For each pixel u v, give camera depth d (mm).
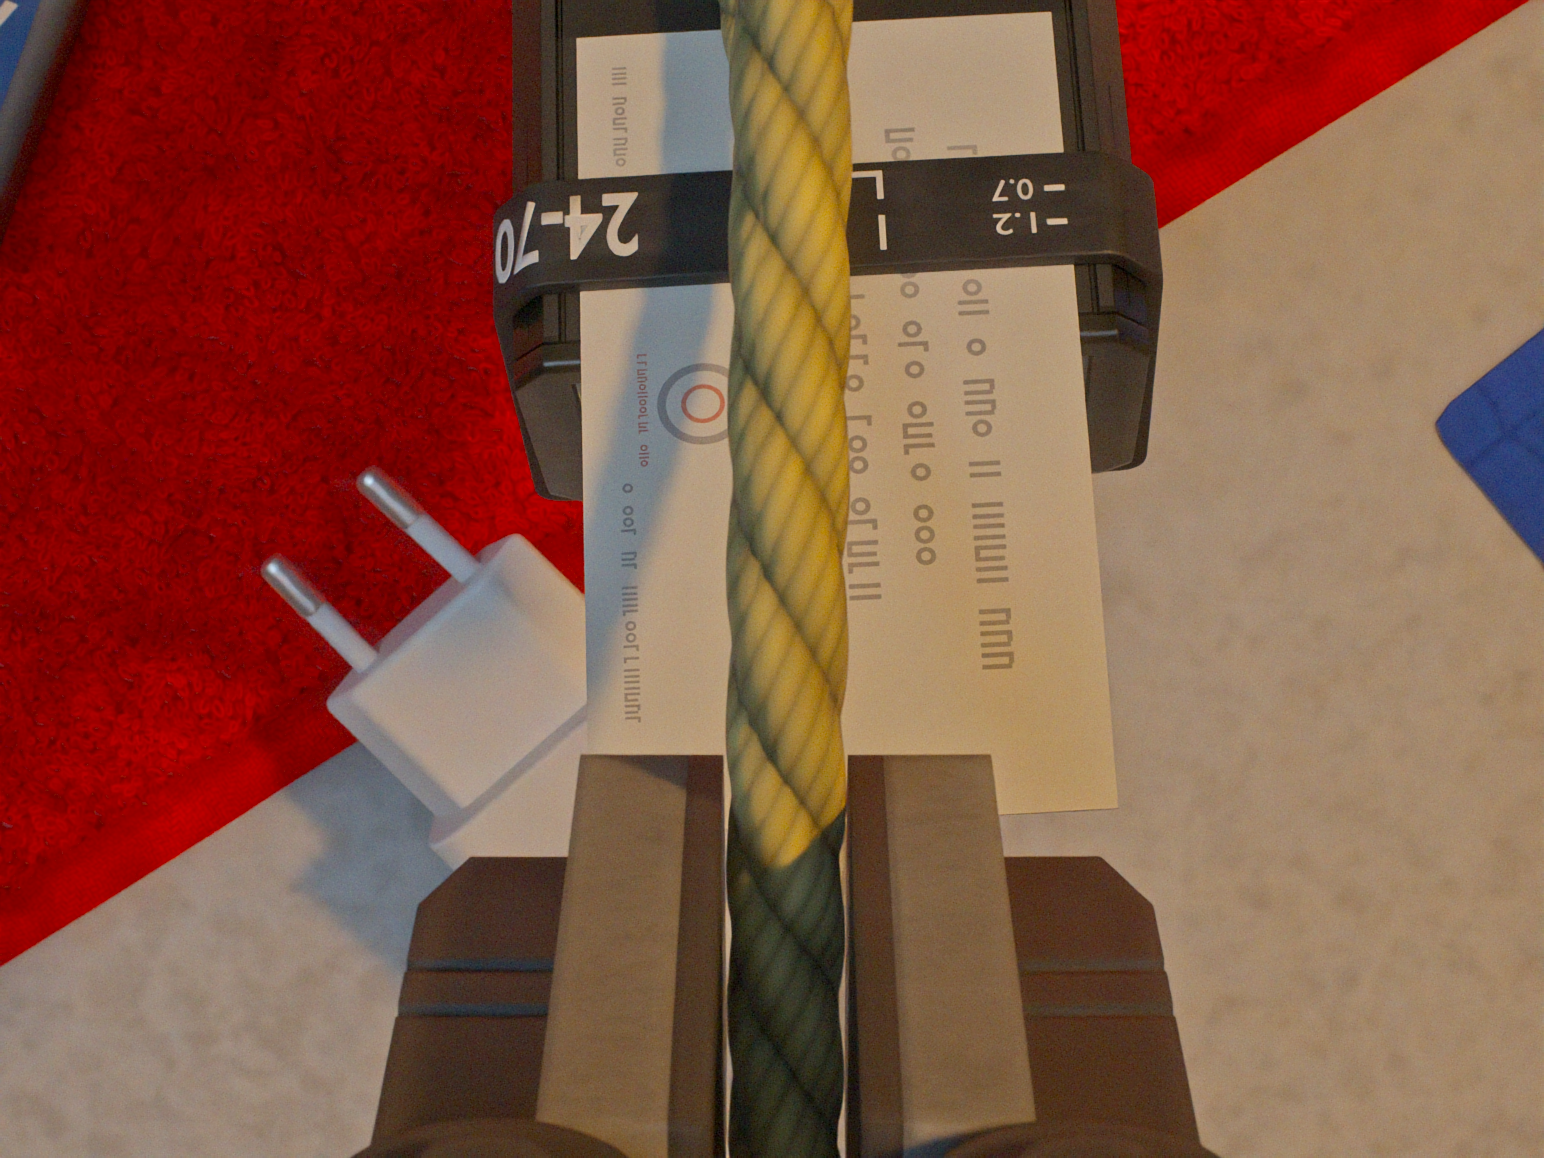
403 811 509
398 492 465
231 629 495
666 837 161
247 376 483
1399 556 495
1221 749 505
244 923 515
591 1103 139
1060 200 315
